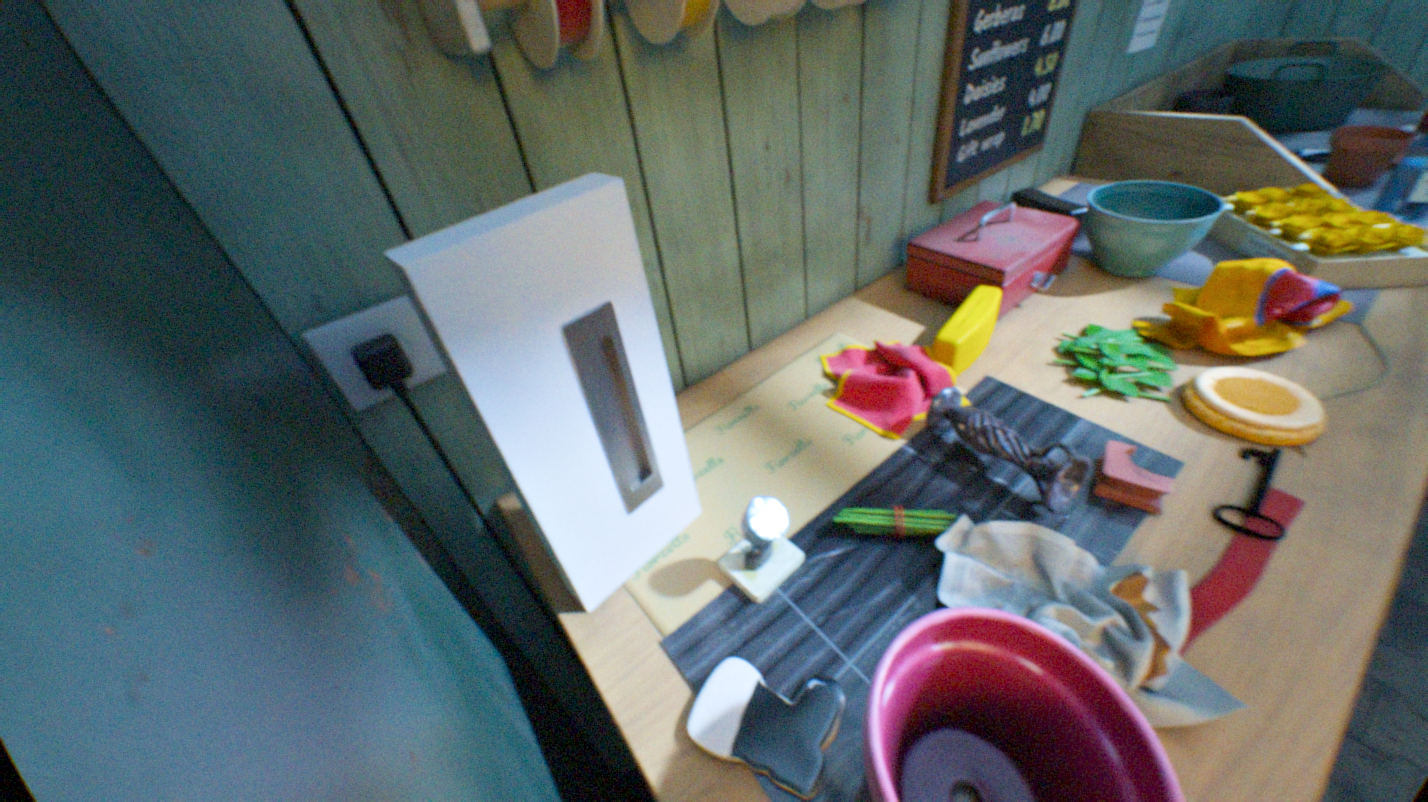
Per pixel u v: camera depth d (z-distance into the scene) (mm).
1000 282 721
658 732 393
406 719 225
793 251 751
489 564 645
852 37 657
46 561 103
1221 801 327
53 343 140
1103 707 281
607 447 417
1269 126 1341
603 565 468
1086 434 568
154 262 232
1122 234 761
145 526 135
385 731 200
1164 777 243
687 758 377
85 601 107
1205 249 849
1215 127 1008
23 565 98
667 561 510
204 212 362
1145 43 1189
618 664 437
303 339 420
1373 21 1665
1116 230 765
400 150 416
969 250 764
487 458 582
